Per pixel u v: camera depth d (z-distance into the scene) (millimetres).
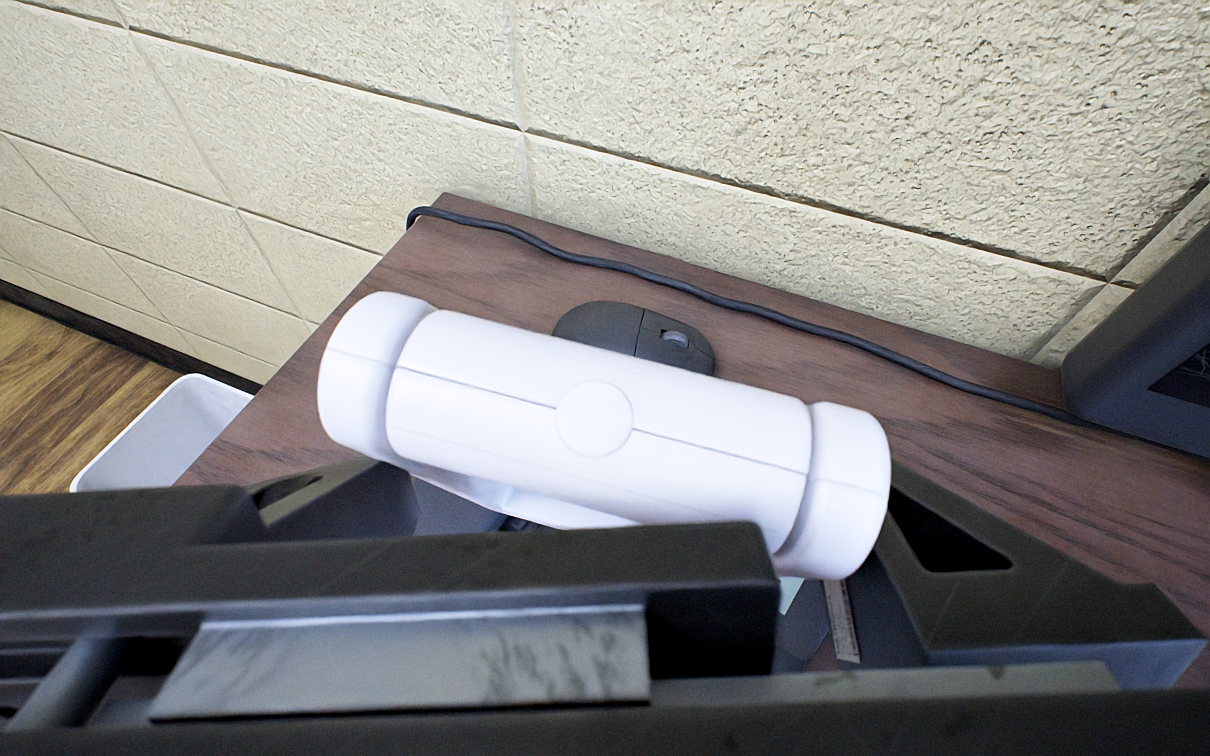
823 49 326
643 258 476
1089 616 71
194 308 1003
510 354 82
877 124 345
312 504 79
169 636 59
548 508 191
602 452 77
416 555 55
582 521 190
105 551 58
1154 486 363
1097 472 368
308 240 691
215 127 596
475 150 483
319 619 52
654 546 54
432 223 498
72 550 58
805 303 450
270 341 981
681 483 77
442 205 512
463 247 481
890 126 343
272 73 507
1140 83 284
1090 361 260
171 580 54
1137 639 68
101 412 1249
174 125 621
